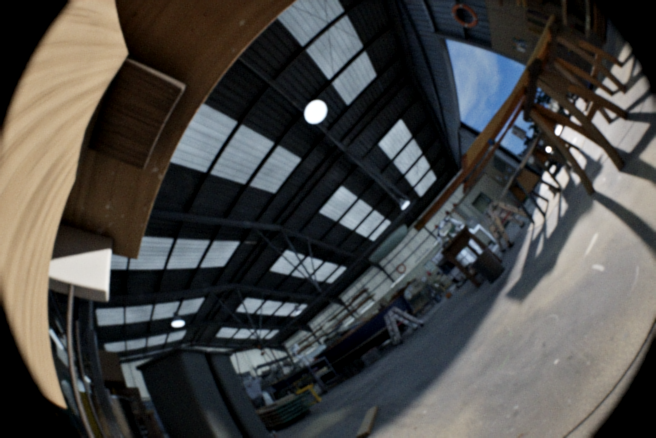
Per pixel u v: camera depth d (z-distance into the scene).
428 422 0.483
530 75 0.661
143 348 7.066
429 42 4.299
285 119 5.160
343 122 6.765
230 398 0.807
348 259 12.414
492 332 0.850
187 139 3.651
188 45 0.128
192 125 3.523
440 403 0.576
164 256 5.192
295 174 7.145
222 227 6.157
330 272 12.428
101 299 0.136
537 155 2.096
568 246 0.657
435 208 1.017
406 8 3.478
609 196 0.370
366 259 13.000
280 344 16.268
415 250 12.810
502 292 1.300
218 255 7.186
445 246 2.910
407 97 7.435
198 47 0.136
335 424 1.064
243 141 4.768
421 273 12.106
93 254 0.146
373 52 5.067
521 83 0.682
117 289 4.188
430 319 3.948
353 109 6.562
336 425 1.030
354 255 12.007
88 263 0.133
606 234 0.318
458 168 11.254
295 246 9.787
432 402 0.634
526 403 0.210
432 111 7.878
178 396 0.578
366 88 6.064
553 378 0.198
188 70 0.147
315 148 6.581
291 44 3.562
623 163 0.253
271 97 4.391
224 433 0.524
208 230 5.980
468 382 0.580
